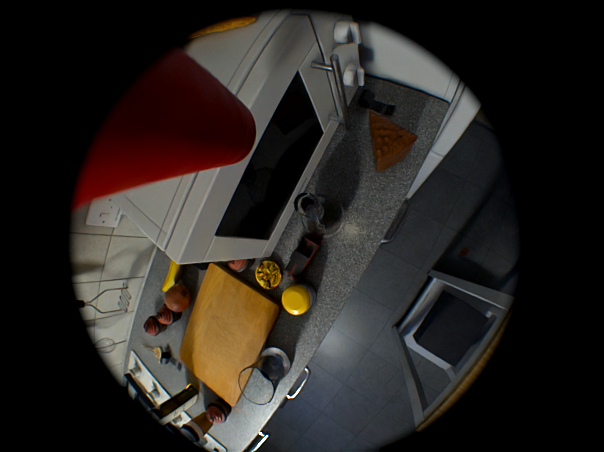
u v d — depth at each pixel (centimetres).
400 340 95.9
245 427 49.2
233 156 12.6
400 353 86.5
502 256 99.8
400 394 114.5
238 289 48.9
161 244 24.2
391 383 117.0
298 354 45.3
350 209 43.0
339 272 43.2
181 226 23.3
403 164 39.8
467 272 106.7
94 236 44.1
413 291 116.6
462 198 109.3
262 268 48.0
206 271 52.6
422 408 48.7
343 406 125.9
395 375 116.6
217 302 50.9
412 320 102.9
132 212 26.8
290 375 45.7
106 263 50.1
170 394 59.5
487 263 102.9
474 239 106.2
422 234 116.5
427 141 38.3
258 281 48.4
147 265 63.3
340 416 126.0
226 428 51.4
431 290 100.6
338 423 126.0
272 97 22.9
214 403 49.0
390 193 40.5
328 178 45.0
